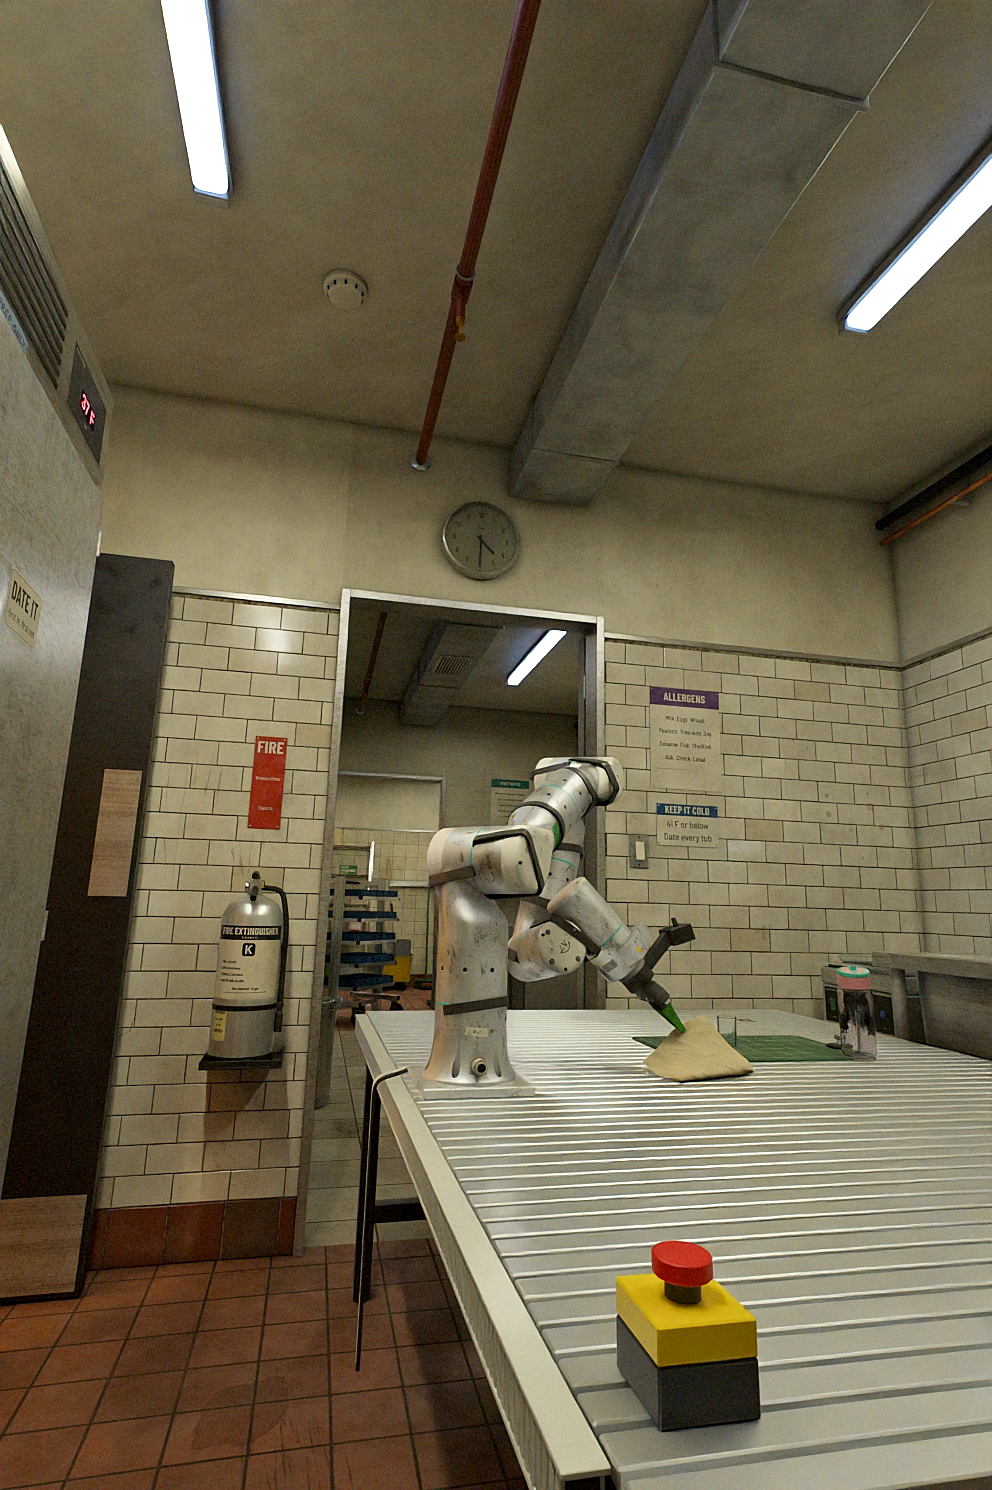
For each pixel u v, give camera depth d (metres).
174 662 2.531
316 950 2.443
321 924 2.461
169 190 1.938
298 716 2.586
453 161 1.839
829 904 2.887
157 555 2.587
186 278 2.206
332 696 2.625
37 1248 2.016
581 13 1.537
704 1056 1.472
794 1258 0.710
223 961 2.226
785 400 2.656
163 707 2.496
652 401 2.360
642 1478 0.443
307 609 2.668
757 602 3.078
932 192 1.894
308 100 1.713
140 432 2.657
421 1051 1.627
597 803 1.694
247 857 2.463
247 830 2.479
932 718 2.984
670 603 2.989
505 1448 1.504
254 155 1.841
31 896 1.303
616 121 1.739
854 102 1.485
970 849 2.770
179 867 2.416
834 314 2.275
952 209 1.873
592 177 1.870
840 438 2.861
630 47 1.594
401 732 6.691
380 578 2.746
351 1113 3.784
